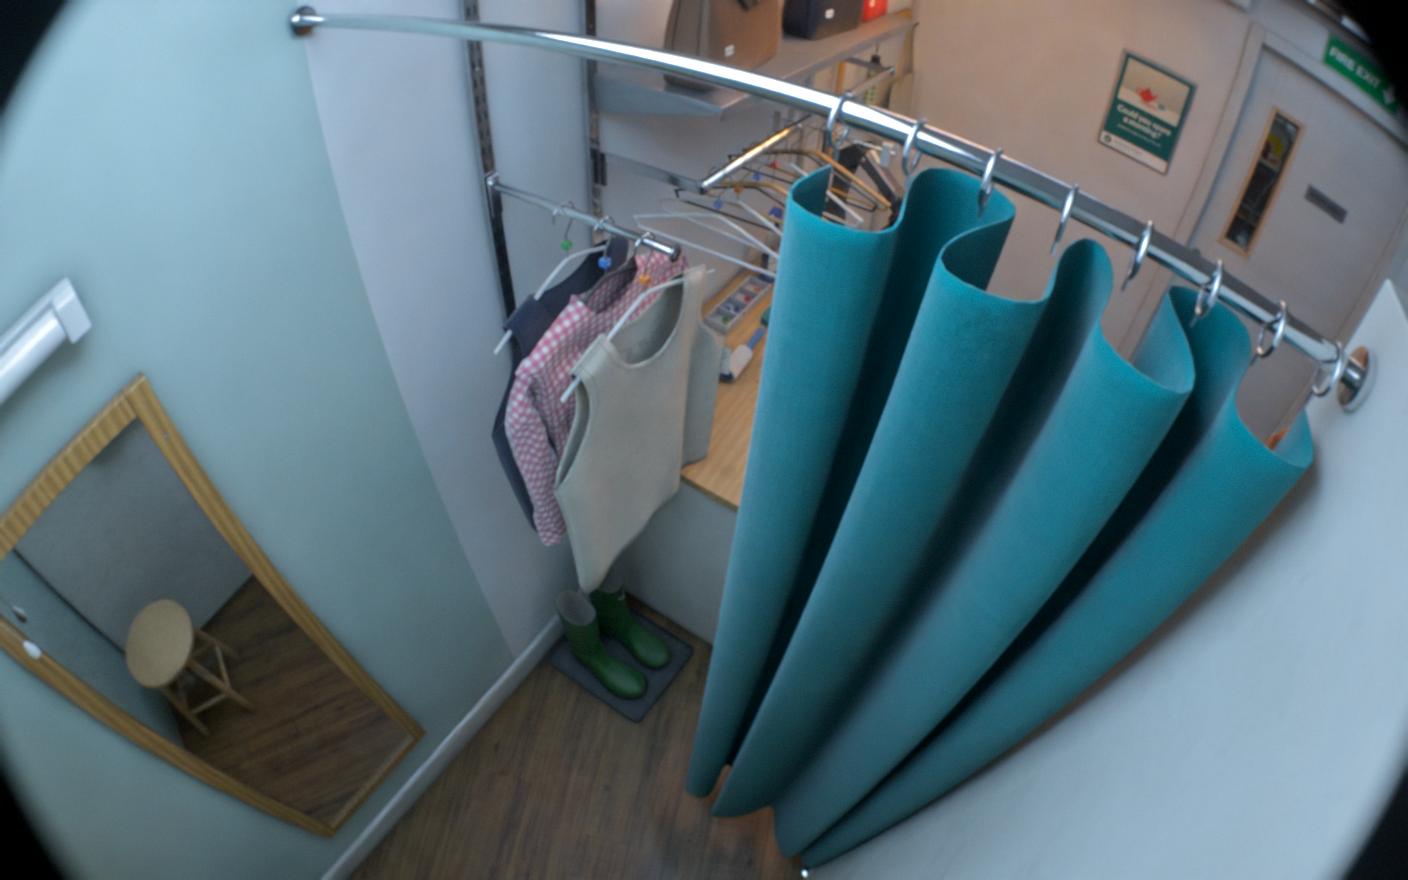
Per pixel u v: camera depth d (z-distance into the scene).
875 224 3.246
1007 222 0.424
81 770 0.711
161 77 0.525
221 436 0.860
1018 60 2.287
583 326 1.092
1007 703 0.624
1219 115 1.877
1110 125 2.218
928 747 0.839
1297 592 0.285
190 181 0.640
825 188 0.455
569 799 1.930
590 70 1.164
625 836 1.864
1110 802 0.393
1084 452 0.392
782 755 1.179
